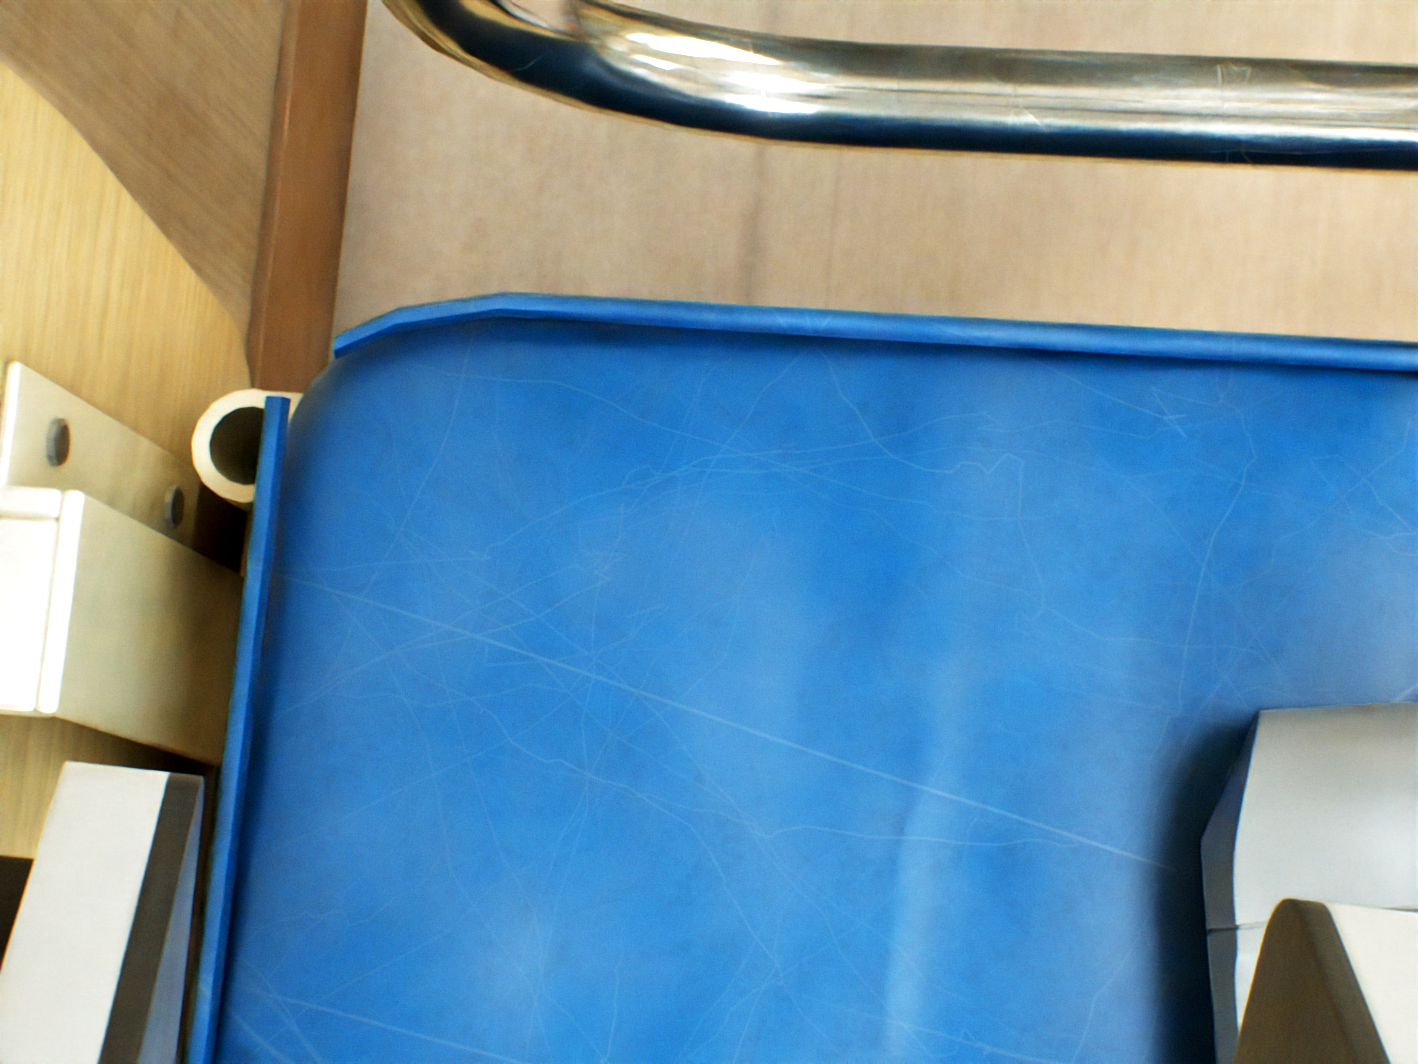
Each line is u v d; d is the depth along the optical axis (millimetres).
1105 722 625
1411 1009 163
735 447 646
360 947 637
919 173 1404
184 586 772
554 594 645
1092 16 1405
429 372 660
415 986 634
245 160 1304
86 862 157
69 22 1100
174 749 777
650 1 1431
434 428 655
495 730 642
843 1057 621
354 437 658
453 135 1432
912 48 691
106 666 723
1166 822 620
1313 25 1393
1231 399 635
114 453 770
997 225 1396
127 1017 146
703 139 1418
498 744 641
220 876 647
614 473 648
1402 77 672
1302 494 628
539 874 635
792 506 642
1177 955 616
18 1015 145
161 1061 163
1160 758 622
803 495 642
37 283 723
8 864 164
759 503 643
